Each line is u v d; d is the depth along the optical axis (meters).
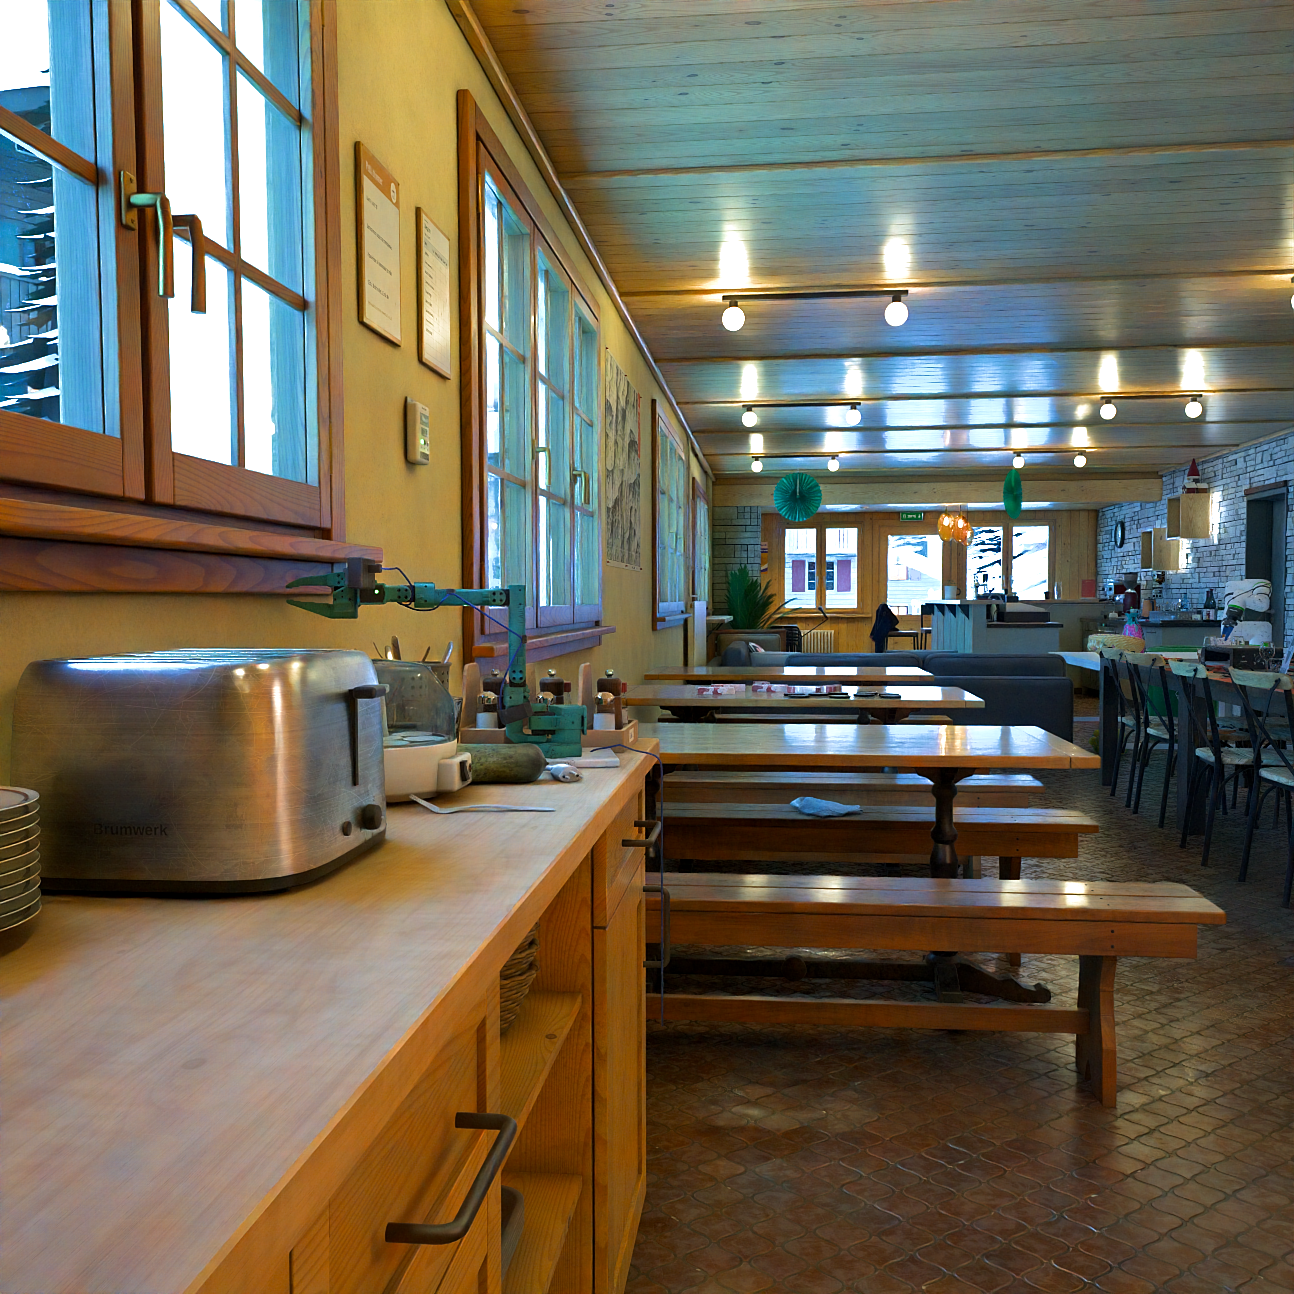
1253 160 4.042
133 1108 0.603
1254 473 11.256
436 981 0.798
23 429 1.214
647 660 7.338
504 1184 1.681
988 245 4.976
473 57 3.140
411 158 2.611
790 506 12.804
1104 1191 2.448
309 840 1.050
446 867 1.136
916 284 5.552
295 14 1.961
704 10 2.988
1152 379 8.058
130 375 1.412
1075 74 3.367
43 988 0.789
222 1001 0.761
